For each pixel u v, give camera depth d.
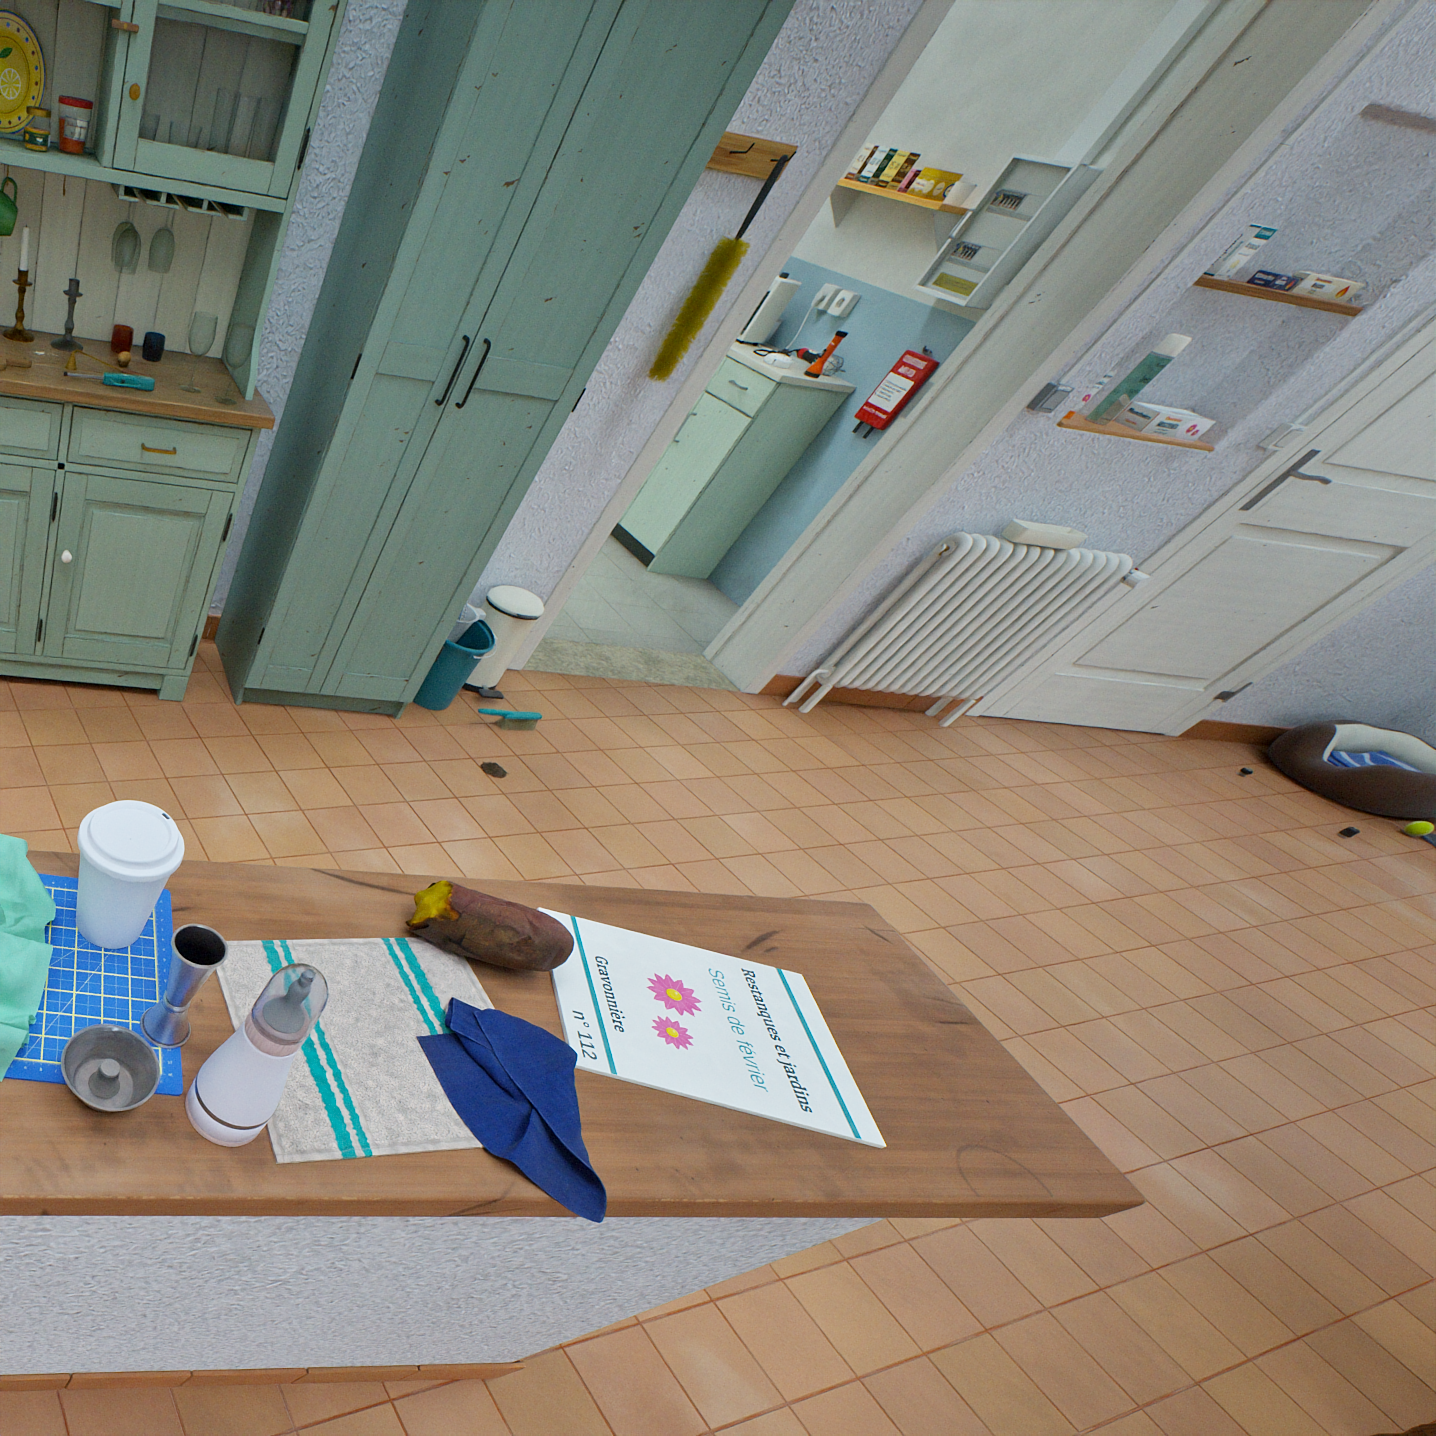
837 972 0.862
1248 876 3.039
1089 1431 1.591
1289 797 3.517
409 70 1.862
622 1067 0.730
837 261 3.682
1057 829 3.075
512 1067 0.702
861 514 3.029
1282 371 2.624
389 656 2.727
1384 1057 2.457
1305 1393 1.704
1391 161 2.330
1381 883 3.140
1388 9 1.965
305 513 2.339
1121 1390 1.654
